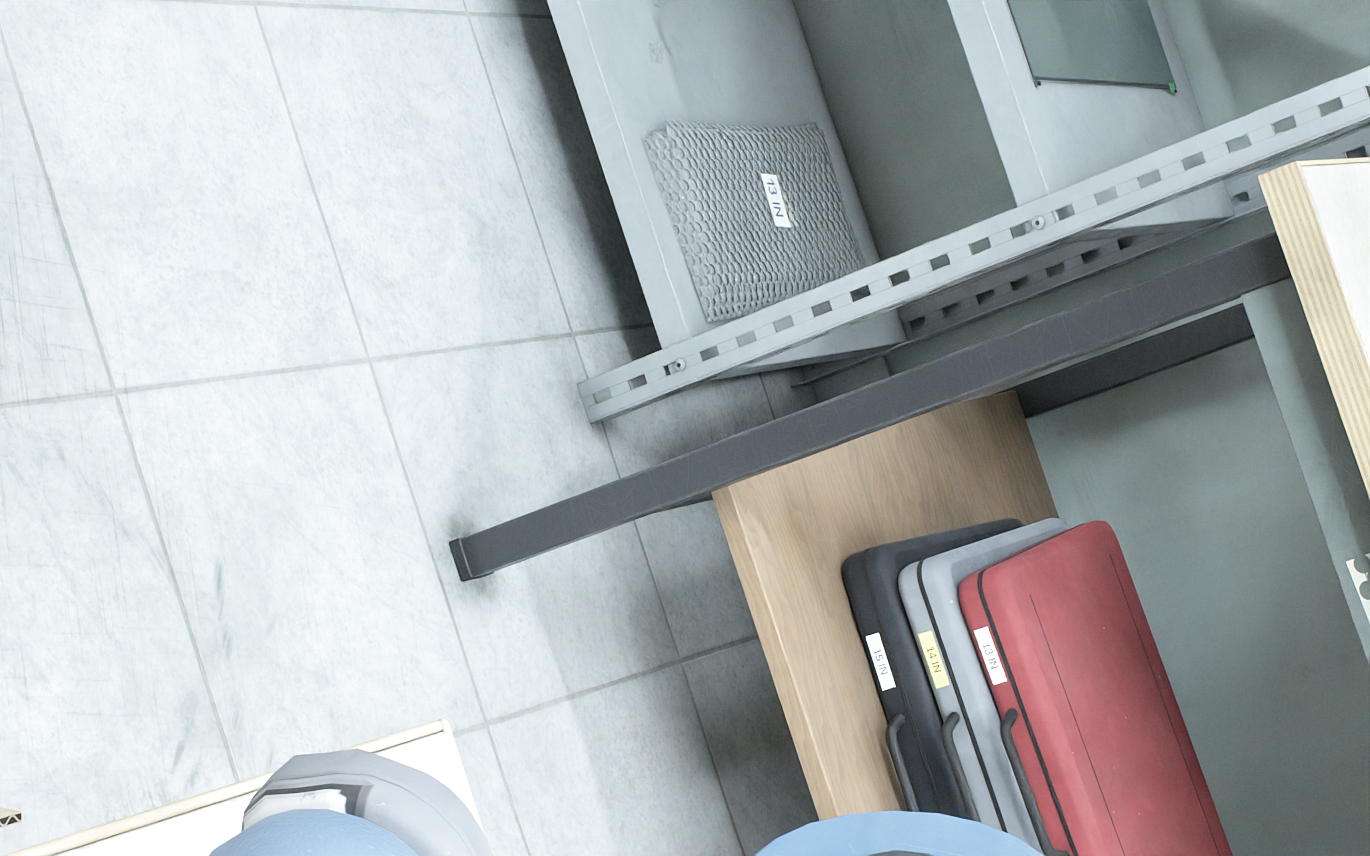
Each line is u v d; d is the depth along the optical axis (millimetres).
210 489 2105
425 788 254
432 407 2361
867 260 2812
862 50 2841
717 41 2699
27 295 2011
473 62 2573
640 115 2538
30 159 2057
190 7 2263
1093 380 2670
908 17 2813
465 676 2285
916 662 2291
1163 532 2734
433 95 2504
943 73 2800
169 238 2155
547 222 2591
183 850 828
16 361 1982
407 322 2369
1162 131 2563
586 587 2462
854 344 2735
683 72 2626
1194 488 2715
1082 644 2323
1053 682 2258
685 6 2669
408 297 2381
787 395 2853
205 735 2020
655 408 2643
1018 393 2708
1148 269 2716
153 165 2166
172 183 2178
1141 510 2743
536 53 2665
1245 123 2221
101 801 1918
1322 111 2618
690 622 2579
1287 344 1960
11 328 1988
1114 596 2402
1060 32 2429
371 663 2194
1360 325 1905
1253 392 2676
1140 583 2751
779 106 2761
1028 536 2413
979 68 2329
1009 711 2250
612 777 2406
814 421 2144
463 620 2306
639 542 2551
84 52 2141
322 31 2398
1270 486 2677
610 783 2401
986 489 2589
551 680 2378
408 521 2287
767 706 2641
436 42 2534
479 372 2431
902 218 2838
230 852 244
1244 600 2701
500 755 2290
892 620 2297
